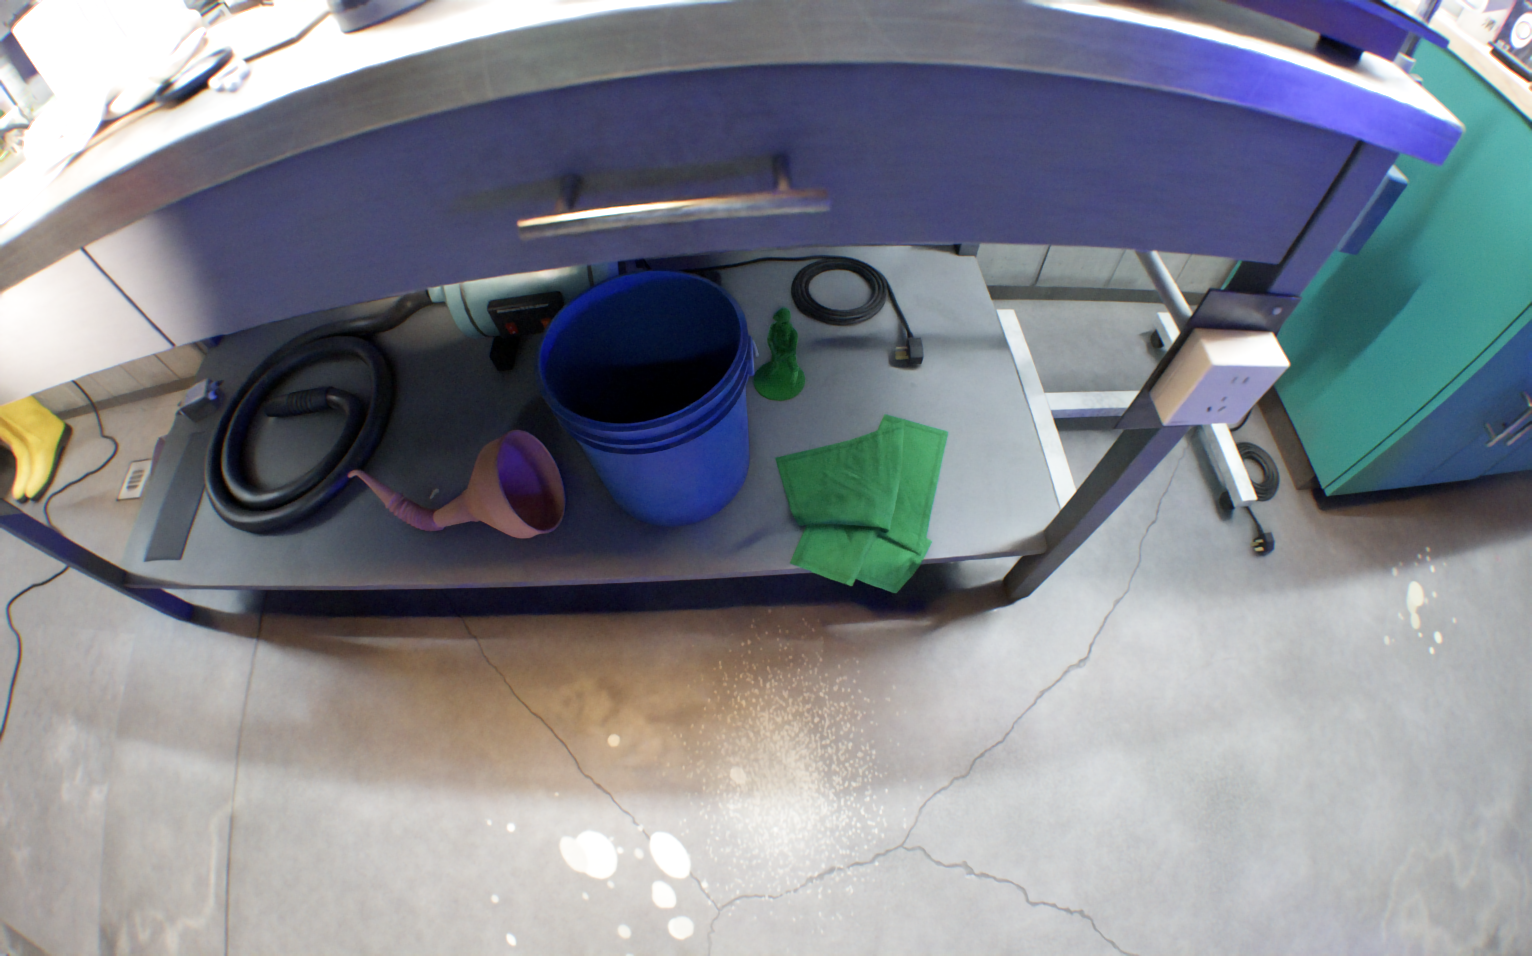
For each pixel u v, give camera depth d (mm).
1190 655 929
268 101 198
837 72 250
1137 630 958
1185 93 226
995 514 855
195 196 248
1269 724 855
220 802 824
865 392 962
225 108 203
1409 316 717
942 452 905
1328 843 737
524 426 954
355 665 964
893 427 912
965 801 847
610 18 201
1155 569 1009
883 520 828
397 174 272
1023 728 895
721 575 834
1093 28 203
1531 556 940
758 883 802
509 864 812
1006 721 902
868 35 214
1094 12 197
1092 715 896
